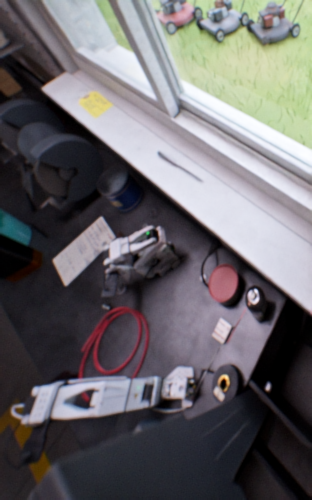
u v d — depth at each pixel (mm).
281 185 454
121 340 774
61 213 1030
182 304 821
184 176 521
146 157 554
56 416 490
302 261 415
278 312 795
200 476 173
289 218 458
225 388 689
